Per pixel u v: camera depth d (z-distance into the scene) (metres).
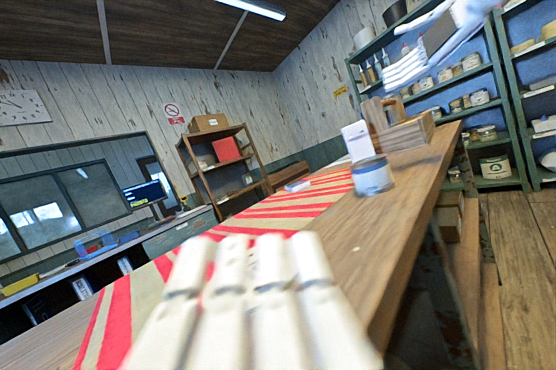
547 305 0.830
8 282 2.096
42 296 1.332
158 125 2.151
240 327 0.065
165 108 2.222
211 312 0.070
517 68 1.630
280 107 3.481
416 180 0.371
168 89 2.282
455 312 0.349
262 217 0.552
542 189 1.565
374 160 0.367
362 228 0.273
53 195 4.552
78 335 0.292
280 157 3.280
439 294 0.358
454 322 0.357
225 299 0.077
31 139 1.543
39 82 1.621
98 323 0.303
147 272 0.467
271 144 3.195
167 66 2.304
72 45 1.621
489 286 0.865
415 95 1.877
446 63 1.912
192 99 2.451
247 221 0.576
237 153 2.367
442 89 2.000
